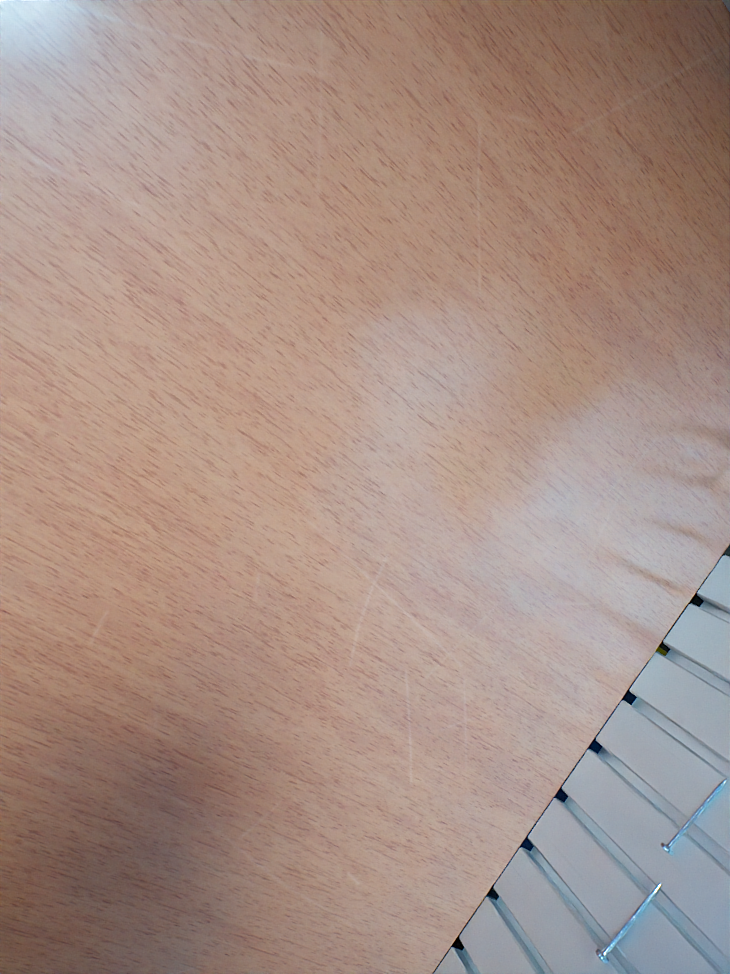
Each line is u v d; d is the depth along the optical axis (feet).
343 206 1.313
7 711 1.306
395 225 1.356
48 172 1.135
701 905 1.465
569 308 1.536
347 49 1.253
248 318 1.298
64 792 1.380
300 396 1.367
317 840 1.621
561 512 1.656
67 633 1.312
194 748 1.458
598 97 1.446
